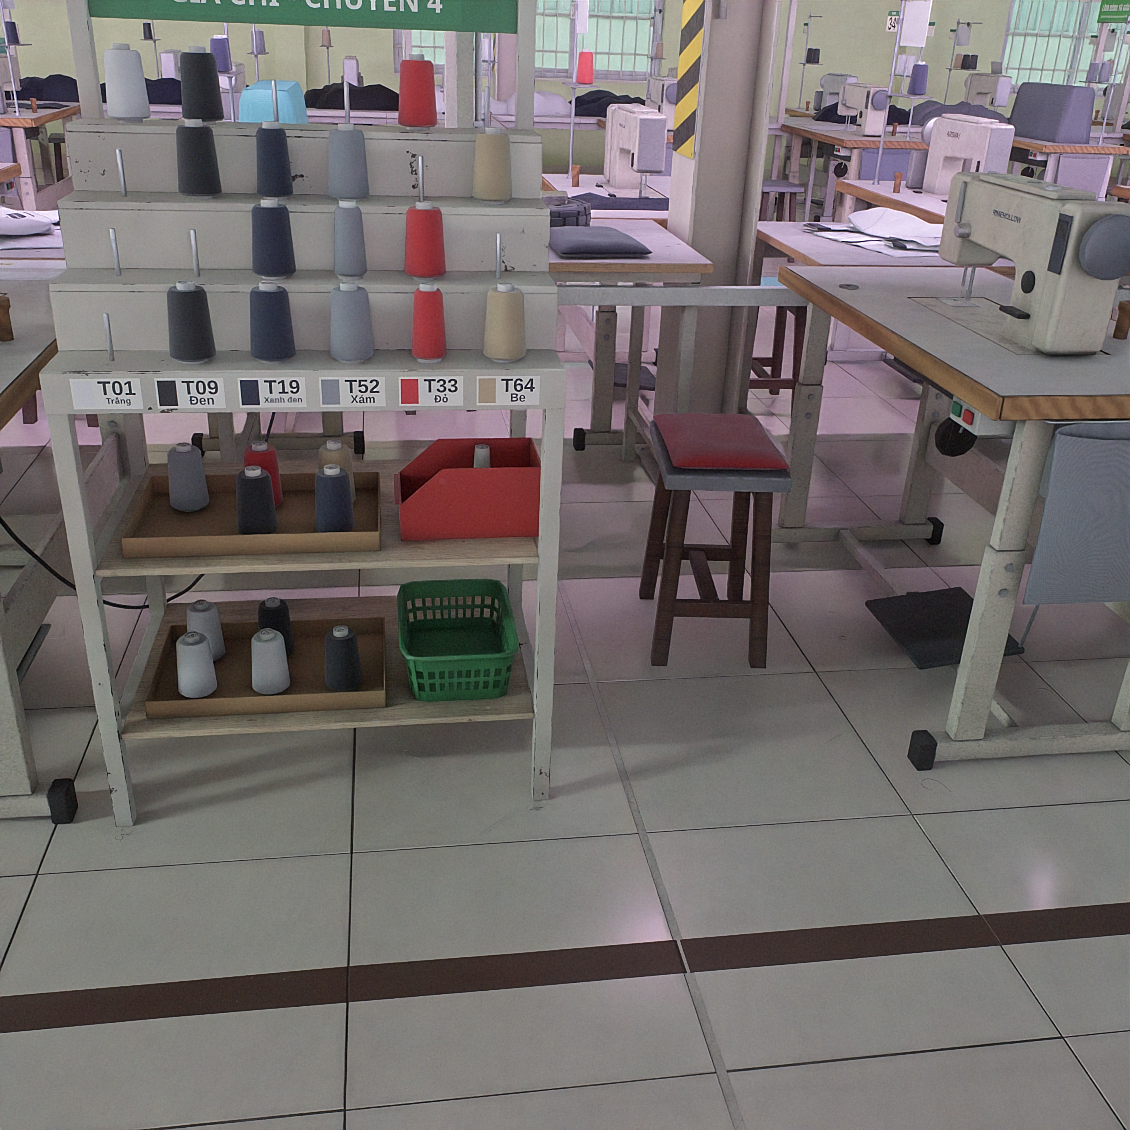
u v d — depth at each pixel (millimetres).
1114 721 2208
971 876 1887
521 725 2247
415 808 1997
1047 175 6633
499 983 1639
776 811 2026
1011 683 2463
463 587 2187
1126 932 1781
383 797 2022
